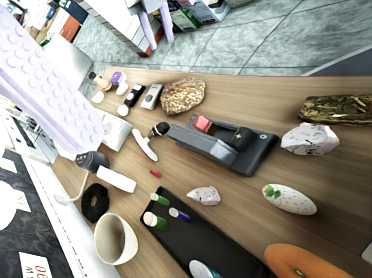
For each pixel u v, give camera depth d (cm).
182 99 59.4
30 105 6.9
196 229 46.7
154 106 69.8
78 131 7.5
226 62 160.3
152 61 221.9
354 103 41.0
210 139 44.0
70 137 7.3
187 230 47.7
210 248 44.2
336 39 130.9
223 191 46.3
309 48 134.3
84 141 7.6
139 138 65.9
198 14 184.9
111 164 73.4
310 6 146.0
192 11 185.0
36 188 73.9
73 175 87.0
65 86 7.6
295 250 35.7
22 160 90.8
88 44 371.7
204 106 57.3
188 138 47.4
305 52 134.2
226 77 56.6
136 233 56.2
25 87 6.5
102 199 66.7
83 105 8.0
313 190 40.0
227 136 48.6
